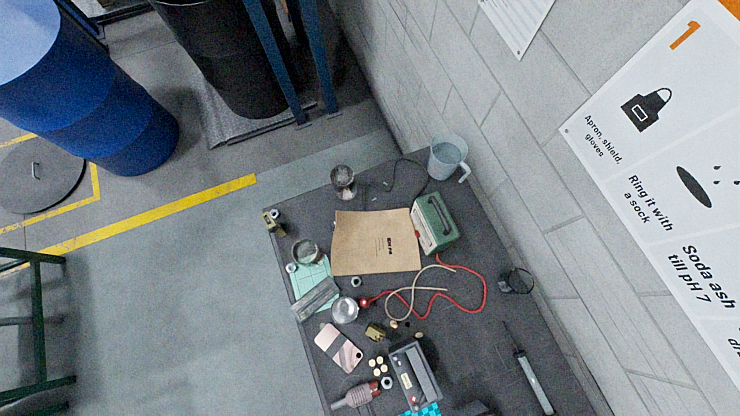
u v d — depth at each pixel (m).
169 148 2.120
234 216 2.004
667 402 0.712
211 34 1.496
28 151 2.152
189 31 1.481
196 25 1.443
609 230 0.686
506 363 0.910
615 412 0.916
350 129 2.200
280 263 1.011
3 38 1.346
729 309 0.508
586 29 0.566
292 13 2.197
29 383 1.712
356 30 2.062
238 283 1.869
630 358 0.773
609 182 0.636
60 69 1.393
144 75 2.372
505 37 0.764
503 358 0.915
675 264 0.567
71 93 1.471
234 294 1.849
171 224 1.992
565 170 0.745
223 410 1.659
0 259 1.934
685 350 0.618
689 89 0.449
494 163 1.039
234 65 1.695
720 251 0.489
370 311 0.961
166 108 2.274
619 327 0.769
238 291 1.854
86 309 1.832
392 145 2.154
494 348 0.924
